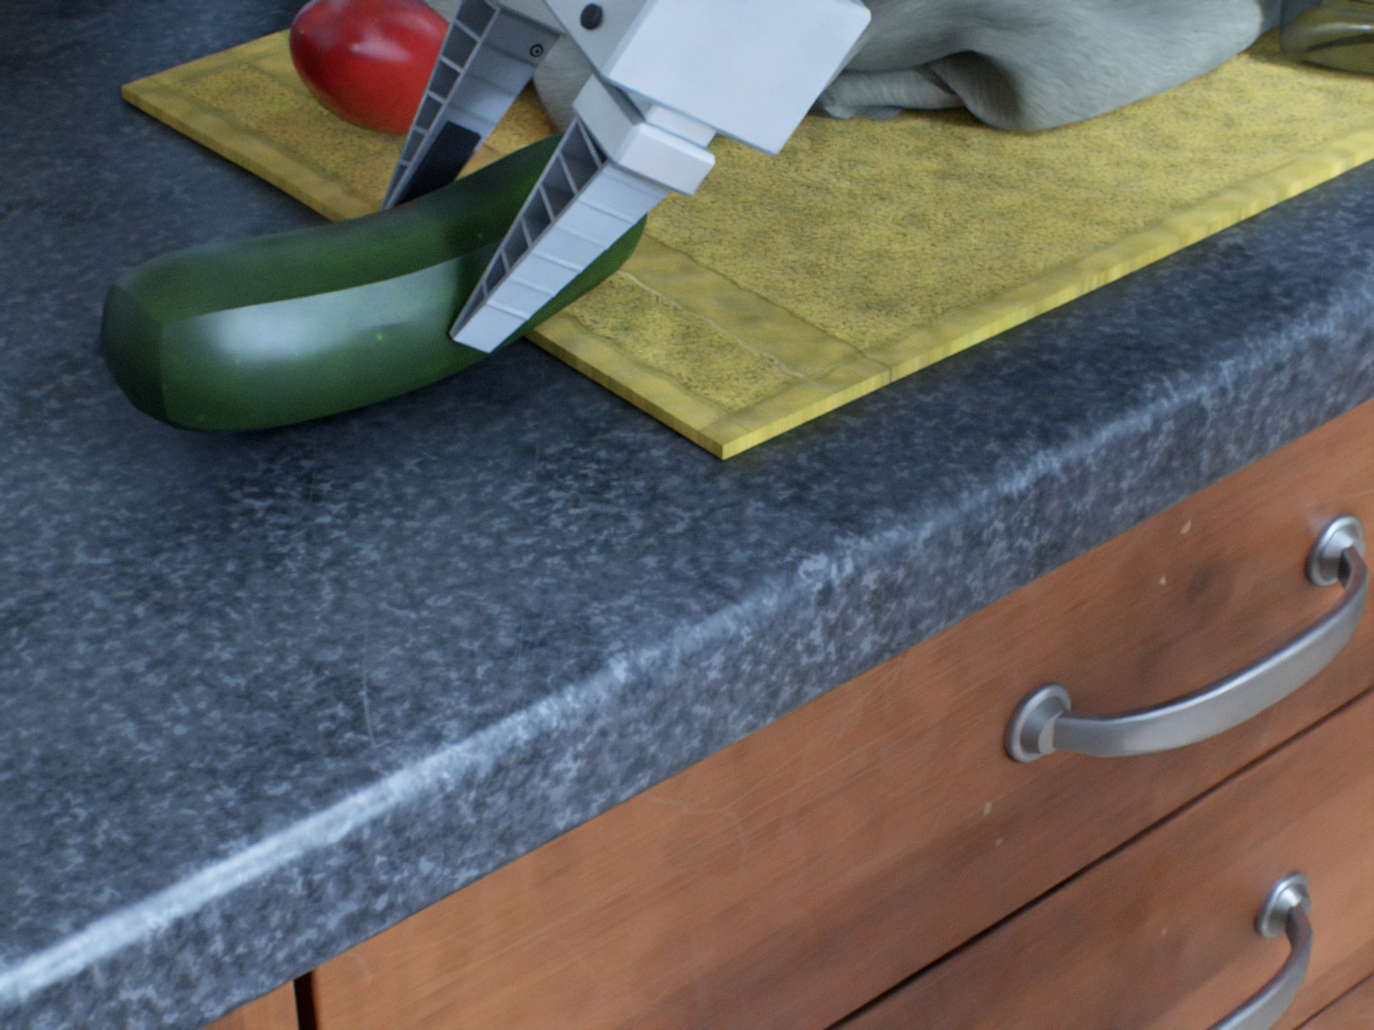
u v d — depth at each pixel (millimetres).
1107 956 871
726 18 640
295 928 586
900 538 670
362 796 588
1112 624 792
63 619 637
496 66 718
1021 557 703
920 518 674
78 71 878
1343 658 890
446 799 600
